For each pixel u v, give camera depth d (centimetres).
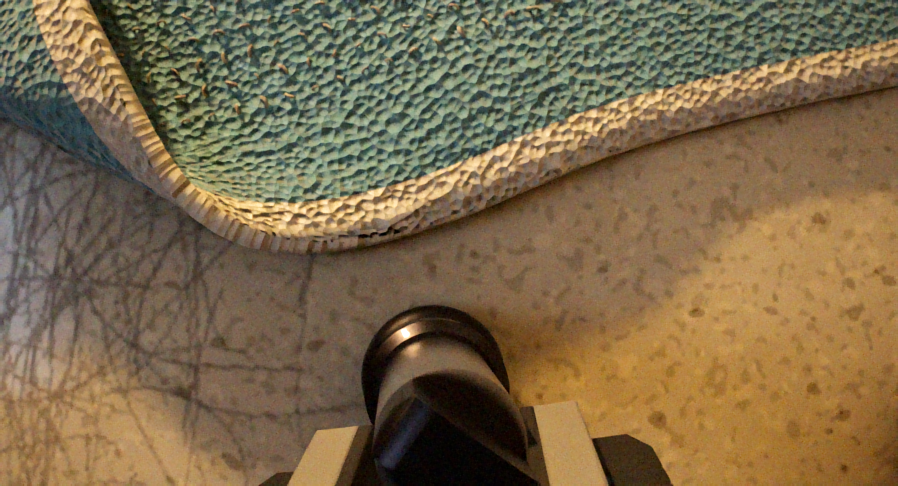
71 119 15.7
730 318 17.7
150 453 17.3
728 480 17.5
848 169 18.0
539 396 17.5
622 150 17.4
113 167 16.2
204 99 17.5
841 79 17.6
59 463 17.3
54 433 17.3
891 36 17.7
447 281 17.7
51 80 15.6
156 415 17.4
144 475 17.3
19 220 17.7
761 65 17.6
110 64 15.4
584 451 8.2
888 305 17.8
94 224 17.7
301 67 17.6
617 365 17.6
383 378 12.2
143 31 17.6
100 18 17.6
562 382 17.6
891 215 18.0
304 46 17.6
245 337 17.6
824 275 17.8
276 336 17.6
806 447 17.5
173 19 17.7
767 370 17.7
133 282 17.6
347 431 9.8
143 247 17.7
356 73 17.5
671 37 17.7
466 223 17.8
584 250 17.8
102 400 17.4
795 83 17.6
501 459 7.2
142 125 15.5
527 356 17.6
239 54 17.6
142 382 17.4
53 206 17.7
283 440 17.4
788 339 17.7
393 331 15.9
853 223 17.9
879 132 18.1
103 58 15.4
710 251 17.8
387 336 15.9
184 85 17.5
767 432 17.5
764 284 17.8
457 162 17.1
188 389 17.4
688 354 17.7
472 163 17.1
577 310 17.7
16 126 17.8
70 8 15.6
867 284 17.8
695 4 17.8
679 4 17.8
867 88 17.6
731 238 17.9
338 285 17.7
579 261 17.8
